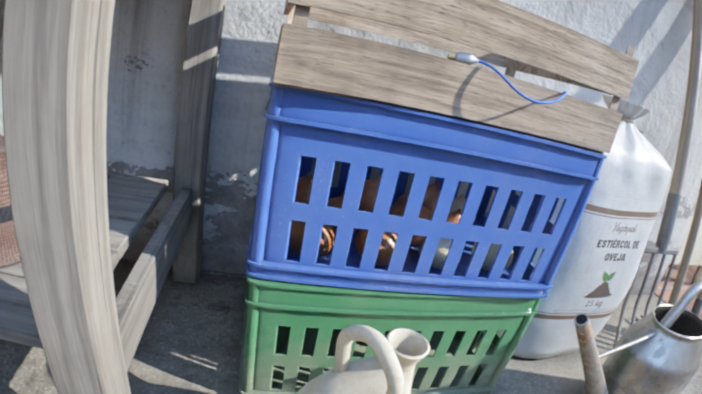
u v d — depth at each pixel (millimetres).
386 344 385
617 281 780
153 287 535
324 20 689
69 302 264
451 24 422
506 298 607
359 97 444
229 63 753
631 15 851
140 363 610
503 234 560
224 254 915
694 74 830
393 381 370
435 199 690
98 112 255
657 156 727
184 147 737
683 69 939
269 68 772
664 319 599
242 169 843
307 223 504
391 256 547
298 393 463
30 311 341
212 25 660
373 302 561
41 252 245
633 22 859
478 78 455
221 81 764
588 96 918
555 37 453
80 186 242
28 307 345
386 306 569
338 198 655
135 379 575
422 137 478
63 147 221
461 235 548
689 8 867
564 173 525
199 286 857
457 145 489
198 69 686
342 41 407
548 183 538
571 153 521
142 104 749
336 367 448
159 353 645
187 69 682
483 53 775
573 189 550
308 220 502
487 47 441
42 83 203
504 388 747
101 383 301
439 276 572
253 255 506
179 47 721
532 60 459
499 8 425
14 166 218
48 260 248
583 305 779
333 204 651
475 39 435
